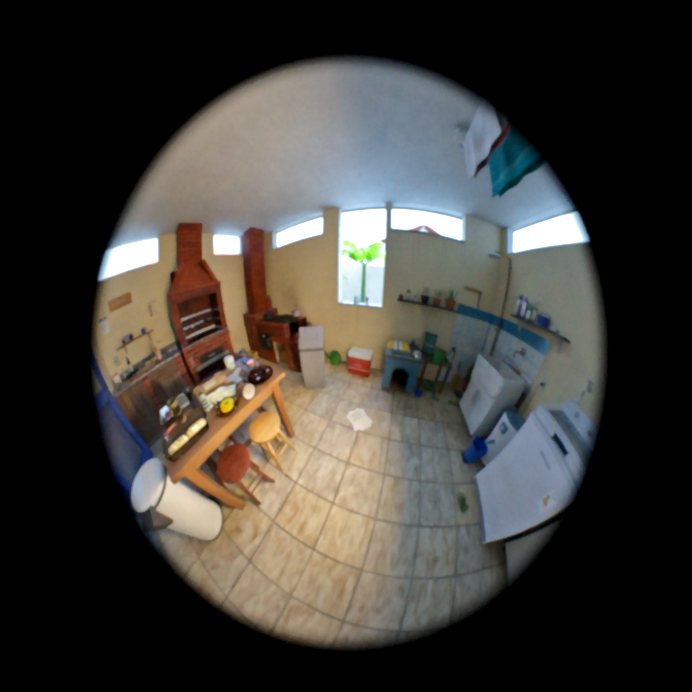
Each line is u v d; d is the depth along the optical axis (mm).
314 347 1711
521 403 665
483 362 1093
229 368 944
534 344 565
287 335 2187
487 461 728
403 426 1423
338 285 2175
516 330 853
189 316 1225
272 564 262
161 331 785
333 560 379
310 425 1427
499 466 458
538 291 449
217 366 1921
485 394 973
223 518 384
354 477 956
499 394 779
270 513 587
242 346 2581
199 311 1410
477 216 897
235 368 989
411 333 2042
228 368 940
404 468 994
